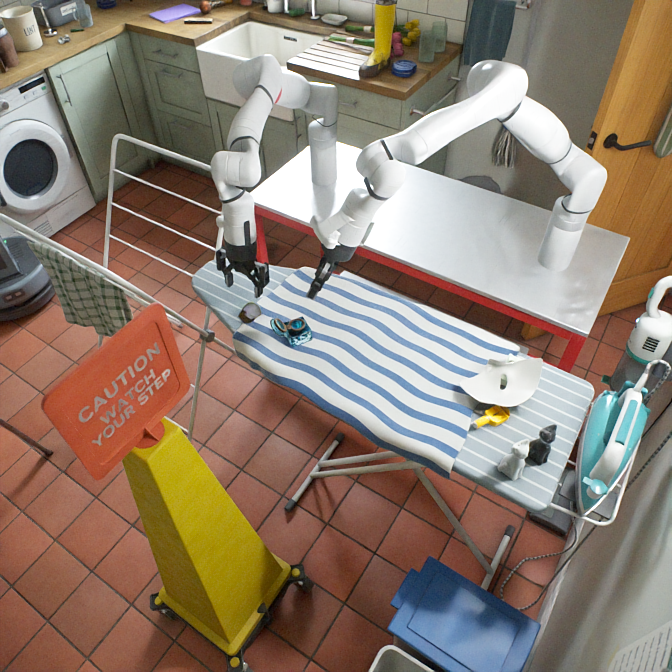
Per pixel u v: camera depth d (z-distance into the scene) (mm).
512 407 1262
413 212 1776
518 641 1310
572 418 1238
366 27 2648
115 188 3422
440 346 1386
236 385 2415
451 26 2557
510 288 1537
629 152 1883
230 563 1429
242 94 1316
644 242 2314
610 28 2205
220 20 2871
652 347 1314
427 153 1084
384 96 2353
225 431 2263
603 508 1107
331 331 1428
